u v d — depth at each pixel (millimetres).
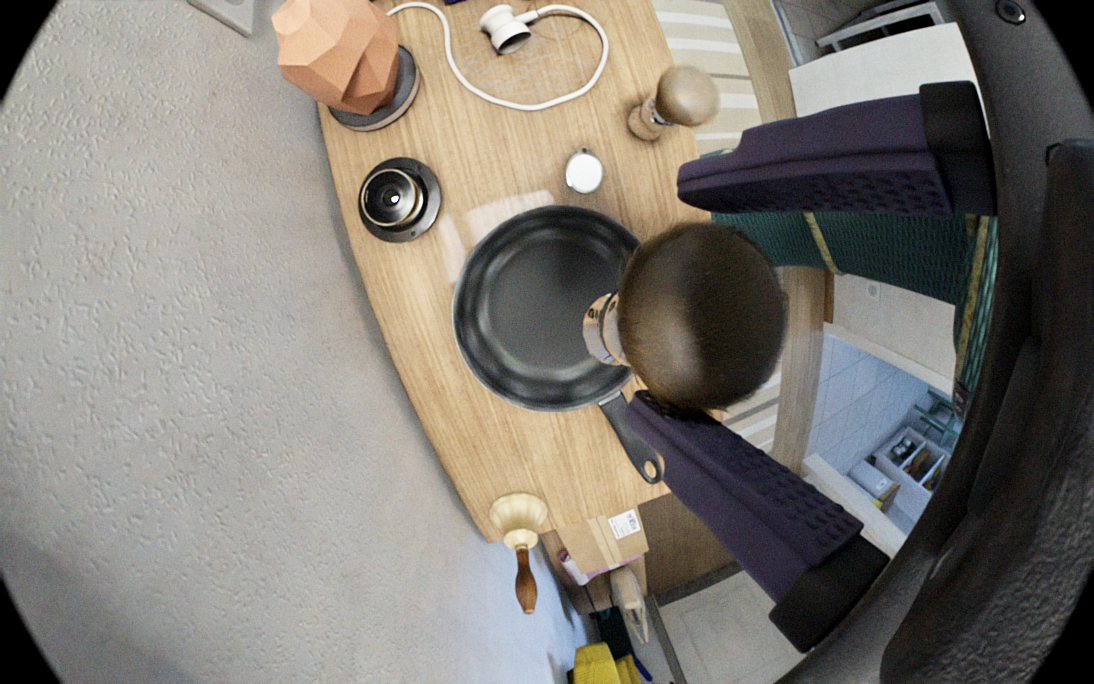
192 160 104
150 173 74
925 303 733
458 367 357
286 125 206
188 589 57
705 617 1635
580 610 1156
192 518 78
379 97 202
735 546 51
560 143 294
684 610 1745
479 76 261
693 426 80
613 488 444
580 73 271
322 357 233
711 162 70
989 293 132
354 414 258
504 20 217
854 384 1576
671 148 306
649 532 1667
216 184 128
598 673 490
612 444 416
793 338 1369
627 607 899
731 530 53
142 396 70
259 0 121
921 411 1807
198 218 115
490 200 305
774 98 982
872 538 1039
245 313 153
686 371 77
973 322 158
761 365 77
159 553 52
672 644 1532
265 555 112
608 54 265
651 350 78
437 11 223
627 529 796
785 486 53
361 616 158
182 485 80
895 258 365
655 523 1645
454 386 363
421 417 371
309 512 161
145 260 78
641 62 270
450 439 385
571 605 1201
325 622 125
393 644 170
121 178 55
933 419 1648
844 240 470
